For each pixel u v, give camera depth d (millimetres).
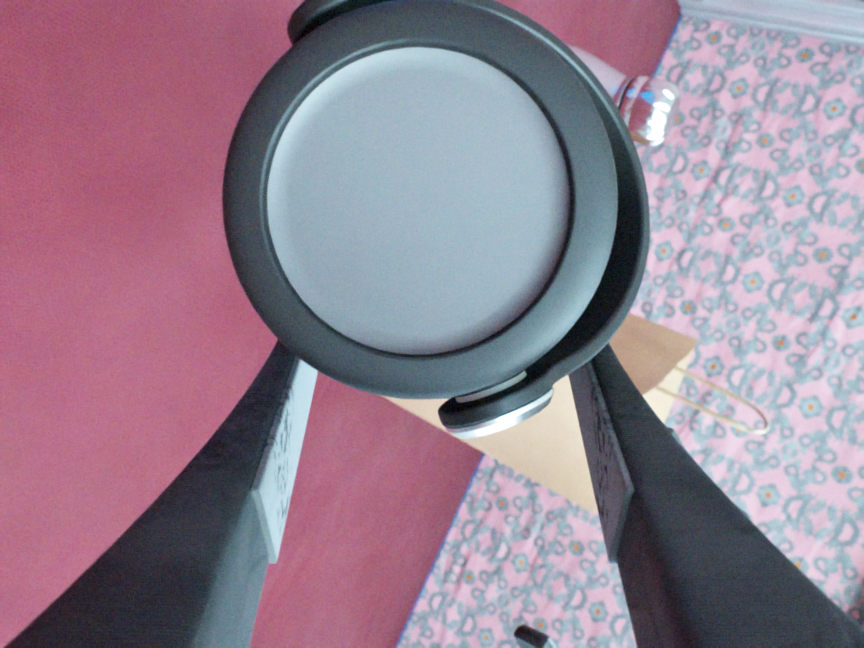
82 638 66
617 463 89
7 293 340
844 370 849
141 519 80
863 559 814
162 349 437
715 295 929
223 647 74
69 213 350
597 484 100
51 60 314
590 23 766
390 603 971
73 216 352
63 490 416
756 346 897
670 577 73
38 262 346
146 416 448
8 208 324
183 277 428
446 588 1044
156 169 382
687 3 966
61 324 371
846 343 852
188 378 466
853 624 68
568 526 974
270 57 416
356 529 781
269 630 704
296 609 736
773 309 894
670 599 72
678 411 929
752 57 950
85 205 355
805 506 848
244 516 82
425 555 1014
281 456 96
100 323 391
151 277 408
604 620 935
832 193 882
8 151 314
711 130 961
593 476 102
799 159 905
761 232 914
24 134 317
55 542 427
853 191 872
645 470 86
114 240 377
